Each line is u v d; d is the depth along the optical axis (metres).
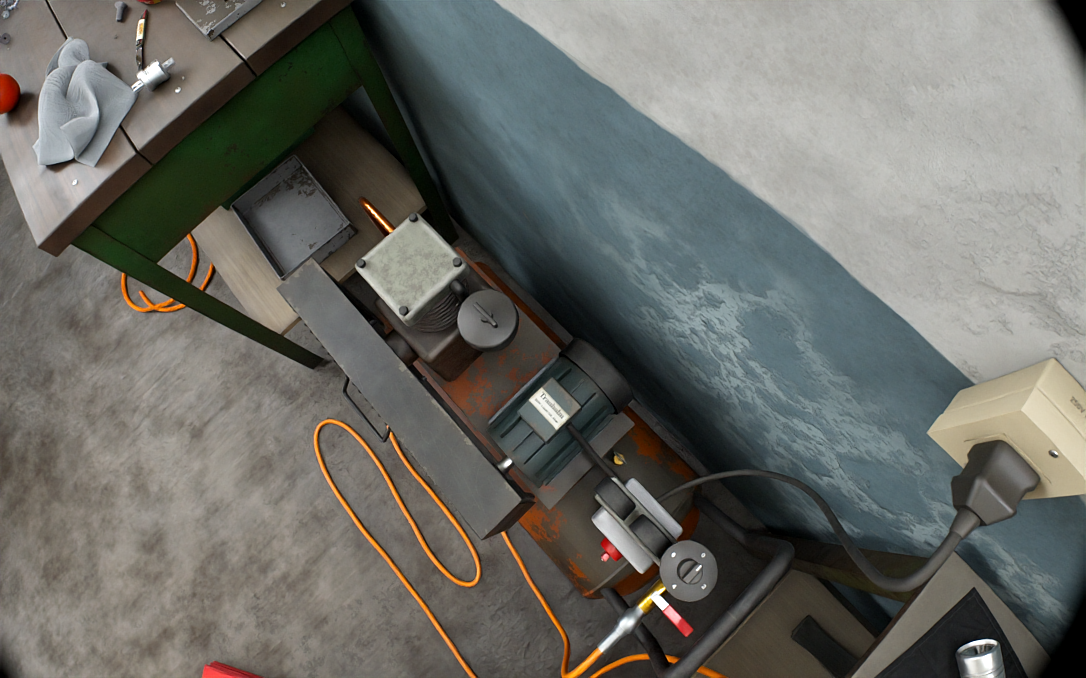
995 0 0.183
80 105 0.674
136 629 1.238
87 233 0.692
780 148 0.352
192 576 1.266
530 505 0.817
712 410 0.883
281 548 1.266
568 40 0.454
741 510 1.185
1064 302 0.248
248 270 1.252
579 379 0.769
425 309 0.682
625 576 0.841
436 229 1.477
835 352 0.473
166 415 1.401
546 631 1.154
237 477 1.330
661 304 0.726
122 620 1.248
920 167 0.274
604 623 1.147
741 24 0.303
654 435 0.964
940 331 0.346
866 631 0.866
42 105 0.644
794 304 0.473
